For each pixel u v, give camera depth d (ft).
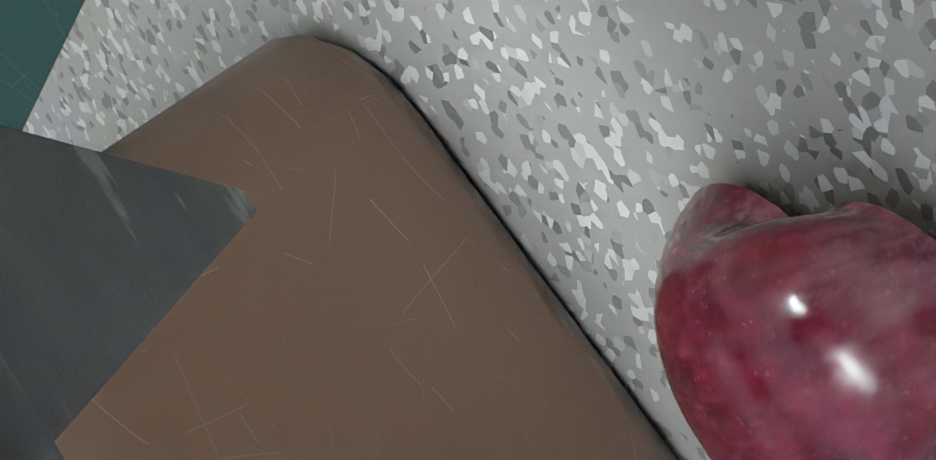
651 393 1.285
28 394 0.353
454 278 1.262
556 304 1.291
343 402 1.203
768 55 1.080
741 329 1.025
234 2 1.398
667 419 1.287
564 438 1.254
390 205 1.262
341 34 1.331
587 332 1.301
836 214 1.033
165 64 1.497
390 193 1.265
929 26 0.997
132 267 0.424
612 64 1.167
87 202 0.419
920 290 1.009
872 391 1.009
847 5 1.027
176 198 0.468
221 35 1.428
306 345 1.206
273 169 1.241
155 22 1.480
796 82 1.075
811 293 1.009
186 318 1.182
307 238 1.231
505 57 1.229
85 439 1.132
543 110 1.228
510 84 1.237
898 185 1.060
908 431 1.014
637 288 1.246
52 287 0.383
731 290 1.029
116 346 0.396
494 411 1.241
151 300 0.424
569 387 1.268
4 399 0.292
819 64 1.058
